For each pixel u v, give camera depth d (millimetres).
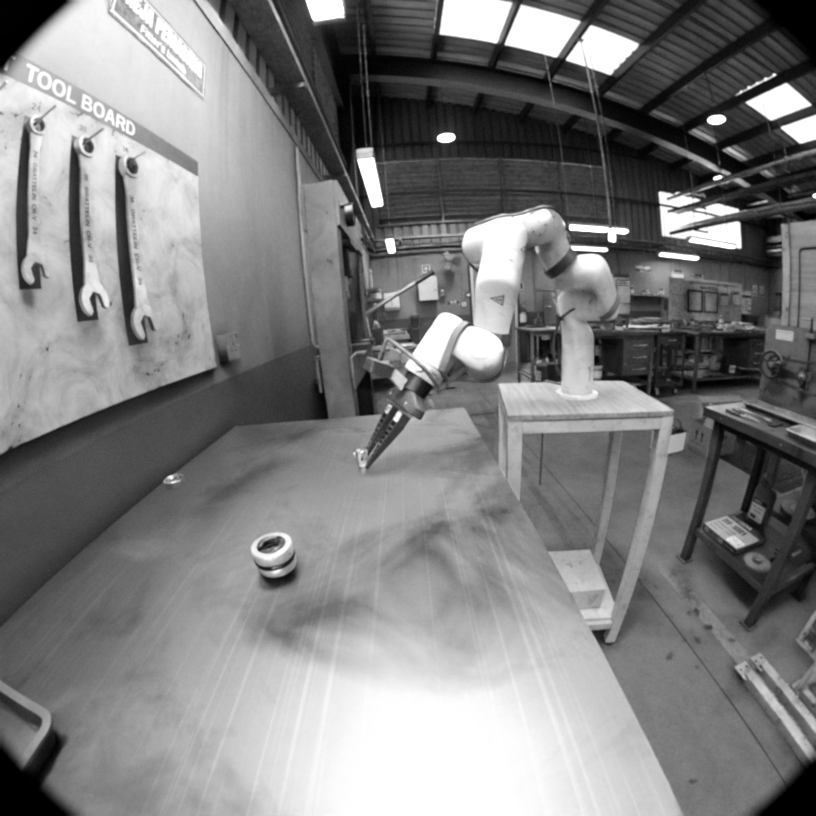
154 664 240
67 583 324
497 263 607
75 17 220
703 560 1291
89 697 183
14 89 184
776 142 3490
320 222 1023
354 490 593
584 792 134
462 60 4280
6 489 288
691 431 2429
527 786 148
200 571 386
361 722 209
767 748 429
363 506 540
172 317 711
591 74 3938
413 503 539
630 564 913
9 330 294
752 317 6823
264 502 564
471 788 153
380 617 321
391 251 5830
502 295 629
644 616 1099
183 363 757
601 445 2753
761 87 2439
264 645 283
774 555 952
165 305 682
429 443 779
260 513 530
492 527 458
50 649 217
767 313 6787
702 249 6300
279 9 1455
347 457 736
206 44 666
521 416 838
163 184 624
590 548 1572
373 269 6490
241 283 1126
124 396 548
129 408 579
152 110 538
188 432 787
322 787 156
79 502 424
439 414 983
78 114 328
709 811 354
